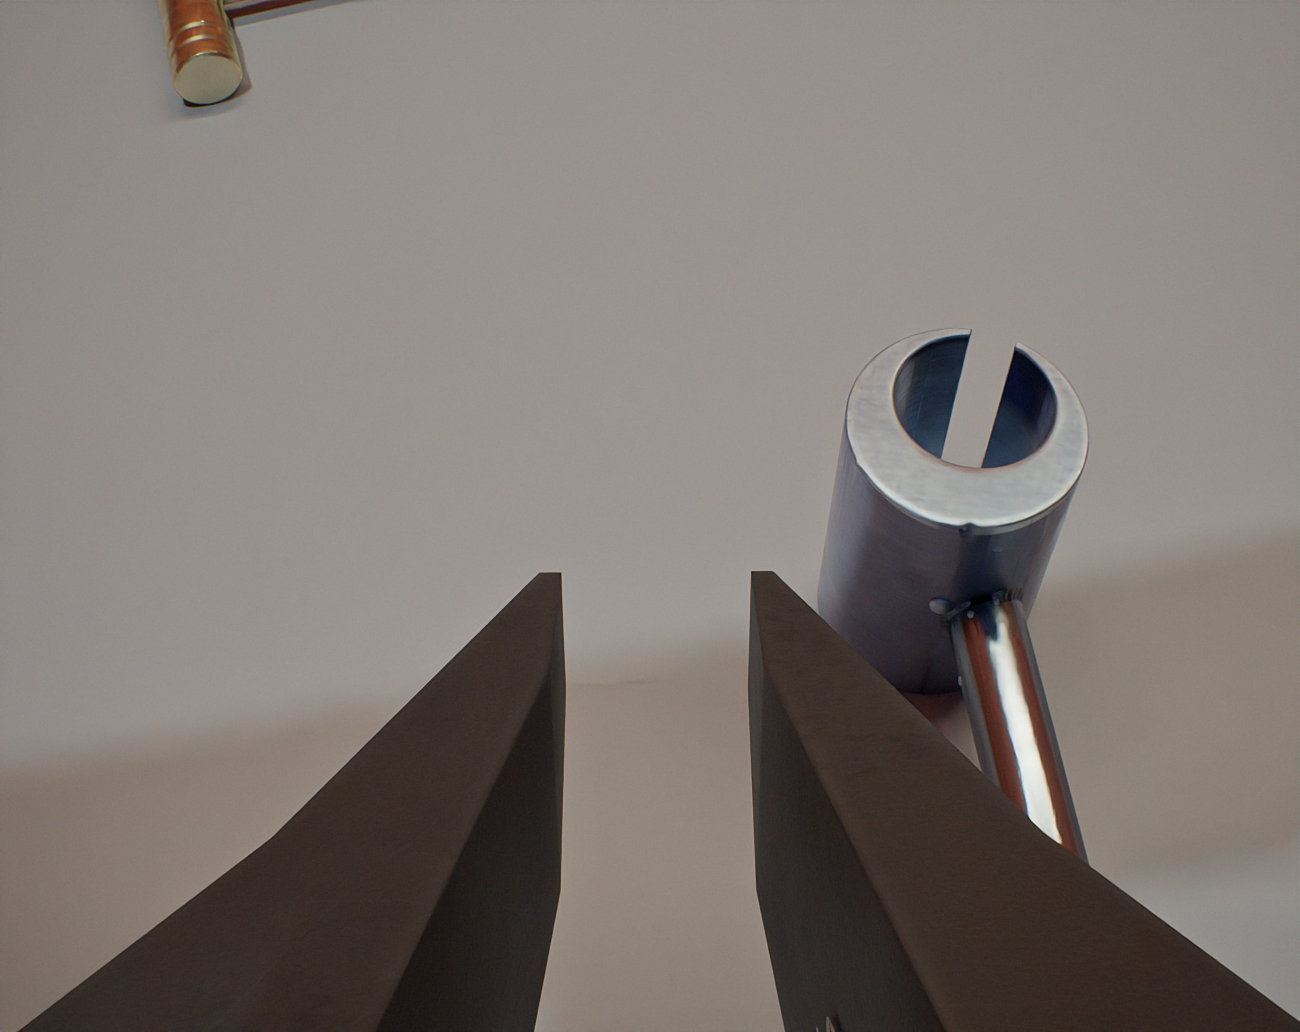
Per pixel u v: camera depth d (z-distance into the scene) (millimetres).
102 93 315
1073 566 266
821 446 276
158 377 282
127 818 244
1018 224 300
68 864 240
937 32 323
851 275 294
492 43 321
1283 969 234
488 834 96
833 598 250
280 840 91
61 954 234
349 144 308
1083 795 247
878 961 87
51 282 292
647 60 319
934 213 301
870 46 321
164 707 253
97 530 268
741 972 234
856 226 299
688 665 257
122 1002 77
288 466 274
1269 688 255
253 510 270
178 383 282
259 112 312
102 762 248
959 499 218
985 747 223
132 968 80
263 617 260
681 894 239
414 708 105
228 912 84
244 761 248
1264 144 310
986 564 224
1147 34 324
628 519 269
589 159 306
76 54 320
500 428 278
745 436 277
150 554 265
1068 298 292
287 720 252
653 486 272
